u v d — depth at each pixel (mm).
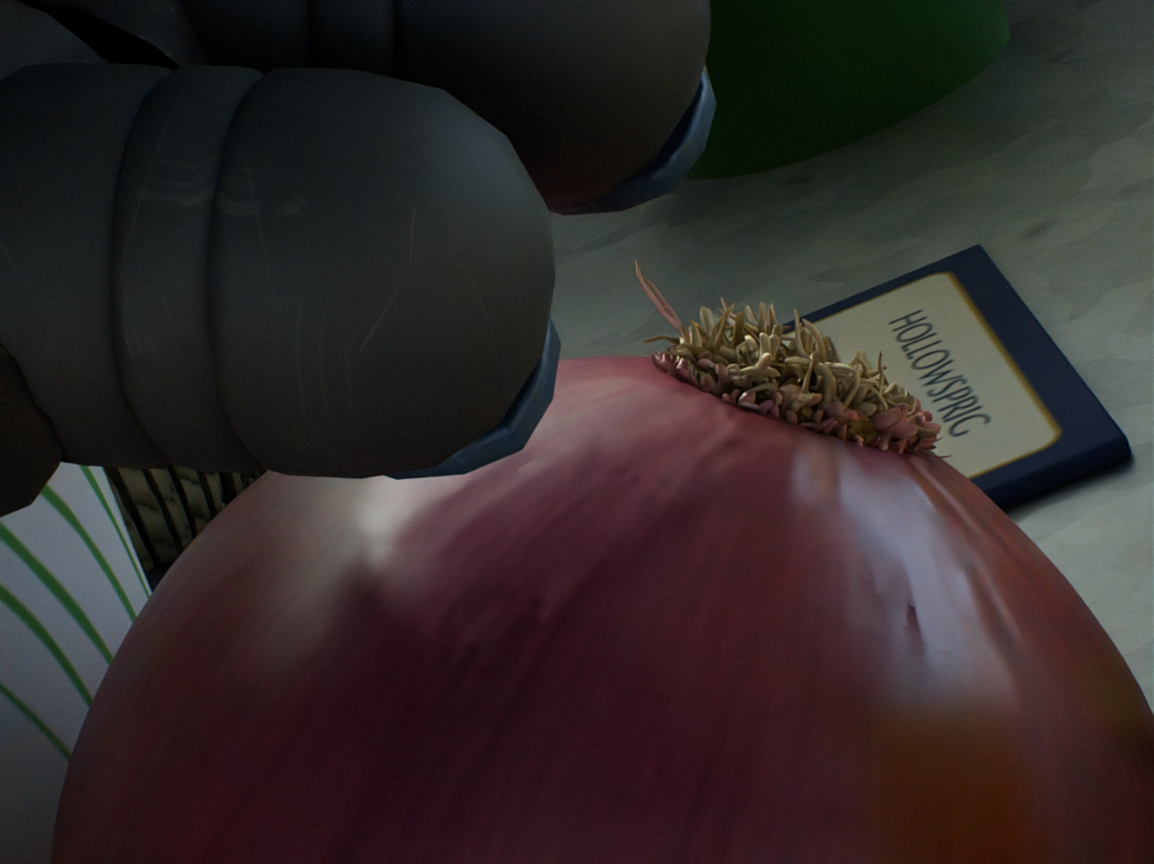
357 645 133
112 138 111
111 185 111
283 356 109
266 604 139
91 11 127
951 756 132
